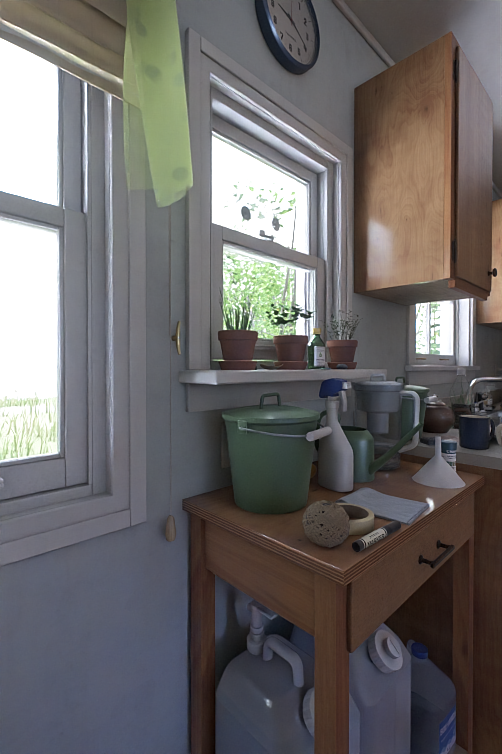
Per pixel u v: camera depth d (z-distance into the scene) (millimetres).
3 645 619
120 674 758
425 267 1168
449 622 1126
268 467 750
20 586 635
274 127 1090
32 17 576
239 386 956
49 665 667
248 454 760
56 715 676
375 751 825
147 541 797
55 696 674
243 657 852
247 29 984
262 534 674
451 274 1124
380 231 1273
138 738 786
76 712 700
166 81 745
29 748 646
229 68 920
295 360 986
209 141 888
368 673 866
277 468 750
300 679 780
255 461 755
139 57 696
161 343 816
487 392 2445
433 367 1775
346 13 1284
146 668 798
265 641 846
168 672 835
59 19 601
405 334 1647
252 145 1091
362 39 1380
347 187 1290
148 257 793
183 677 862
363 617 616
